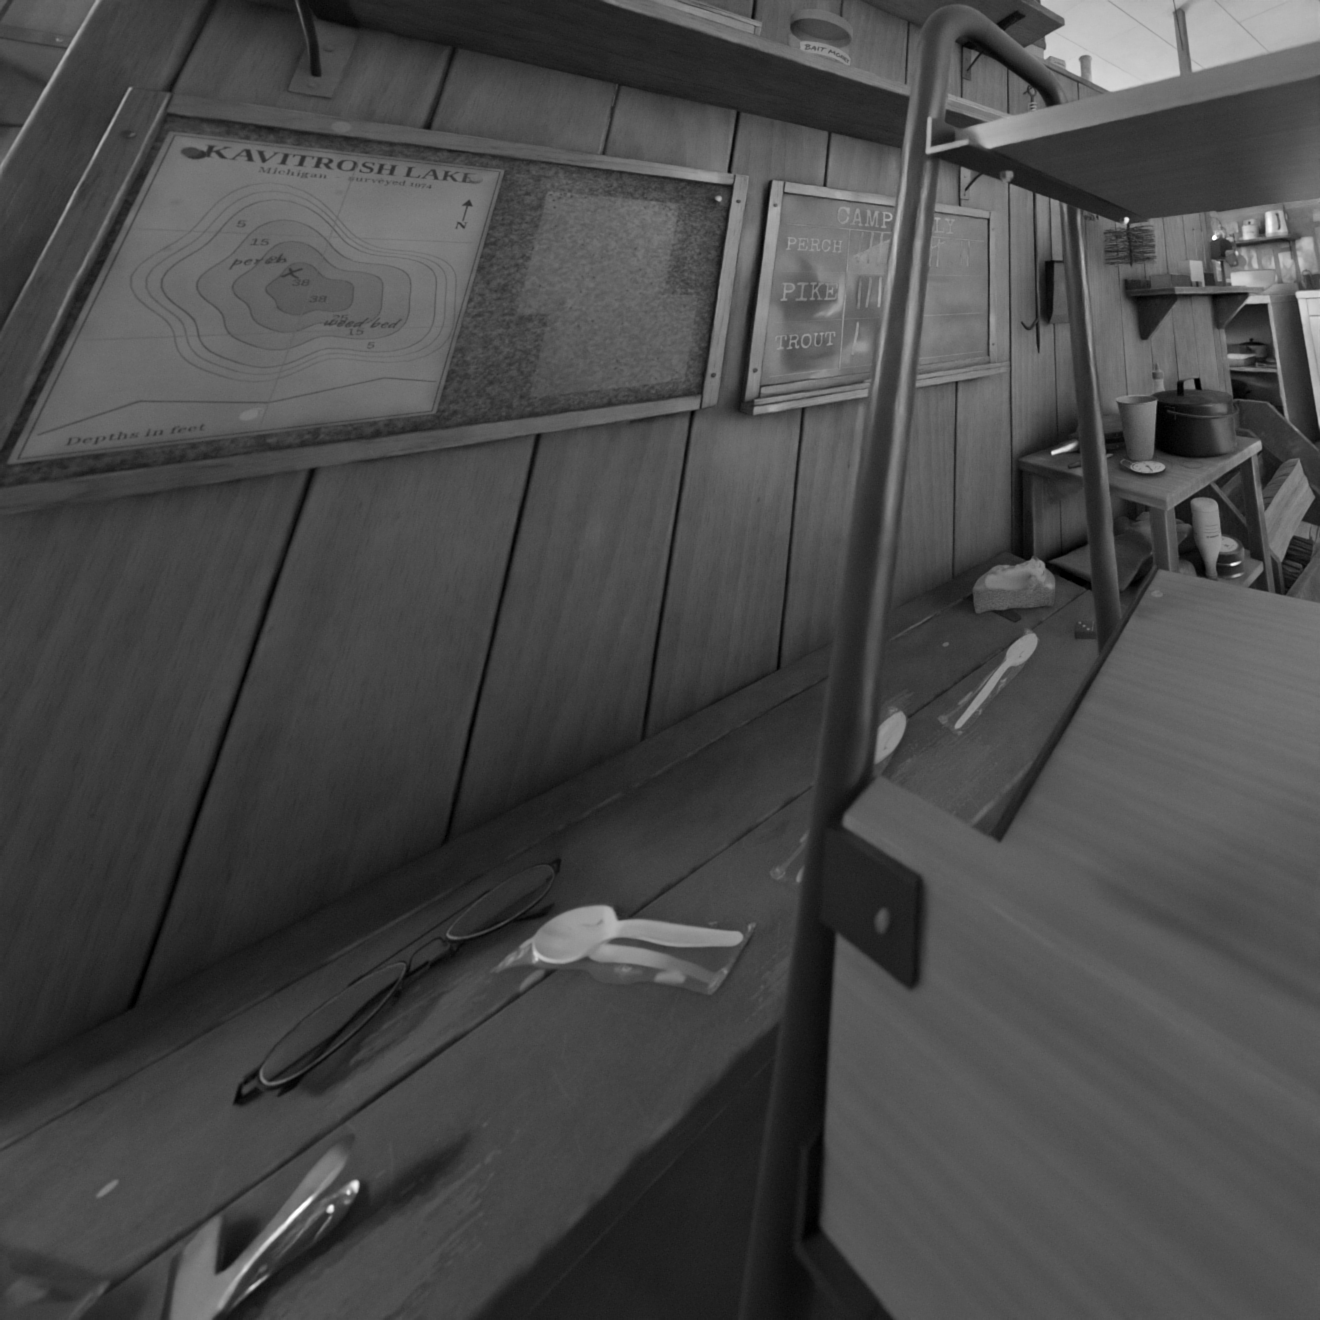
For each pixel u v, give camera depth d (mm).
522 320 519
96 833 334
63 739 333
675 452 594
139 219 382
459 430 470
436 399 467
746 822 433
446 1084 290
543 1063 296
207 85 420
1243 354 3183
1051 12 999
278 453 401
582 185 575
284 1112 282
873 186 860
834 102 705
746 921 362
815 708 555
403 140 482
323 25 468
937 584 796
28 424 340
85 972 323
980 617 706
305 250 433
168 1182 260
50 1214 252
